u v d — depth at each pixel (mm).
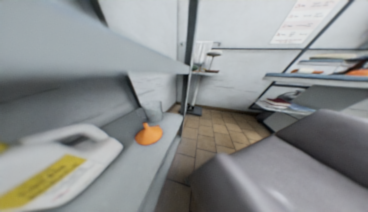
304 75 479
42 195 121
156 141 308
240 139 859
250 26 750
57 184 132
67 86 260
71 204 158
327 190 214
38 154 113
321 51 750
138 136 300
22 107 201
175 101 1603
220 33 828
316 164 291
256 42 810
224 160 108
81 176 163
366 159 239
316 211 180
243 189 82
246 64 951
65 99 263
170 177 515
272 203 74
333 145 289
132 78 491
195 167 578
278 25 709
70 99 273
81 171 161
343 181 240
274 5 648
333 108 570
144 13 457
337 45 706
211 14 757
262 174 252
